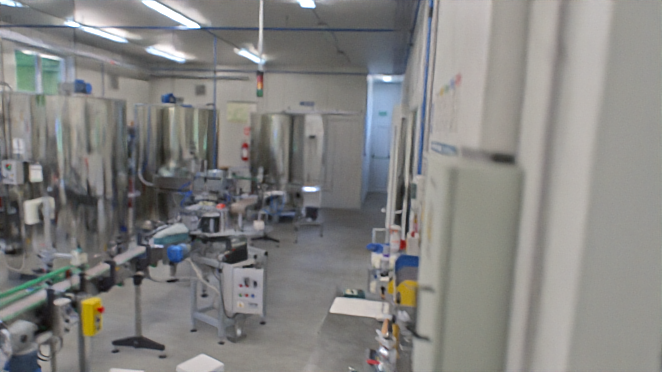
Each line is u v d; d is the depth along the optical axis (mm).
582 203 534
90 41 8090
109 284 2943
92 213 4874
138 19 6153
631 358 540
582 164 541
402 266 2267
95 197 4878
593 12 536
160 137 6678
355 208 10365
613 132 511
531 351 688
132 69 9407
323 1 4895
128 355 3558
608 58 502
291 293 5023
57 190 4657
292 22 5947
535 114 738
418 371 1065
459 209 795
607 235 526
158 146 6698
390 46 7357
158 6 5223
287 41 7298
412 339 2058
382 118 13198
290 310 4559
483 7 870
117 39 7507
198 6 5328
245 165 10687
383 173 13438
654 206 515
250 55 8640
